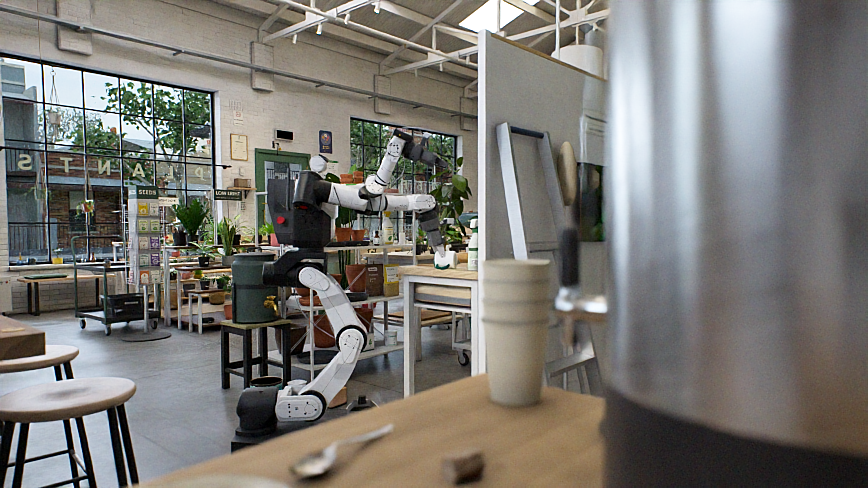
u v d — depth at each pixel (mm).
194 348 5179
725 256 289
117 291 8230
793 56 268
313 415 2563
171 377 4193
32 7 7440
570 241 463
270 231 7097
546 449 510
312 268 2557
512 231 2390
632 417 343
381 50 11725
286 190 2513
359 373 4257
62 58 7680
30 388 1619
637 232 335
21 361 1947
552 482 445
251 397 2573
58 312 7451
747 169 281
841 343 264
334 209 2532
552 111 2803
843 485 266
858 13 257
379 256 4851
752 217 280
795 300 271
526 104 2632
